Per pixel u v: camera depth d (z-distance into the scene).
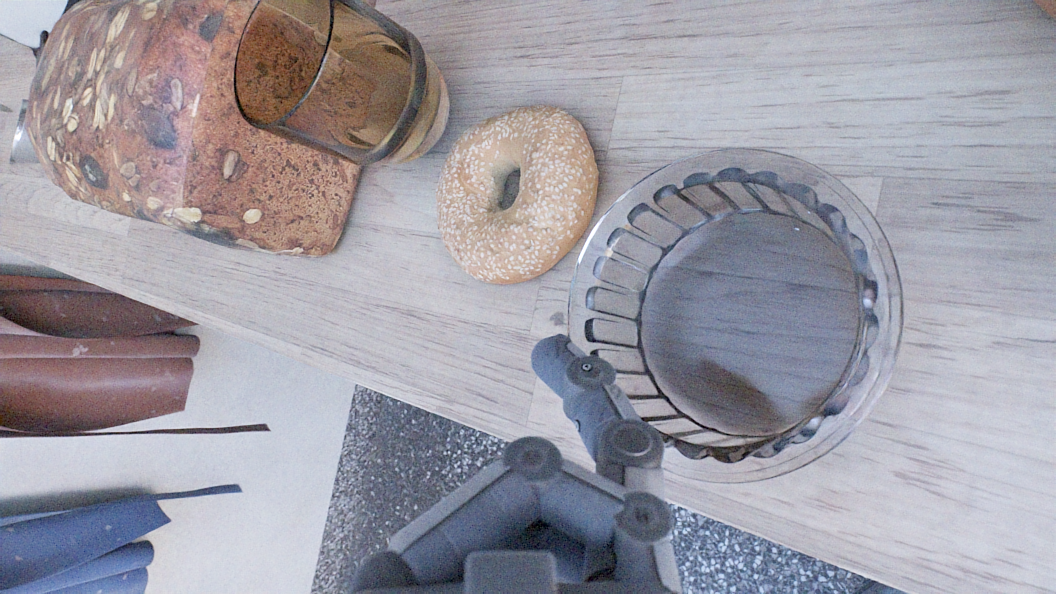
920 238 0.217
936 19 0.223
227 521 1.369
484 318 0.324
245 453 1.377
